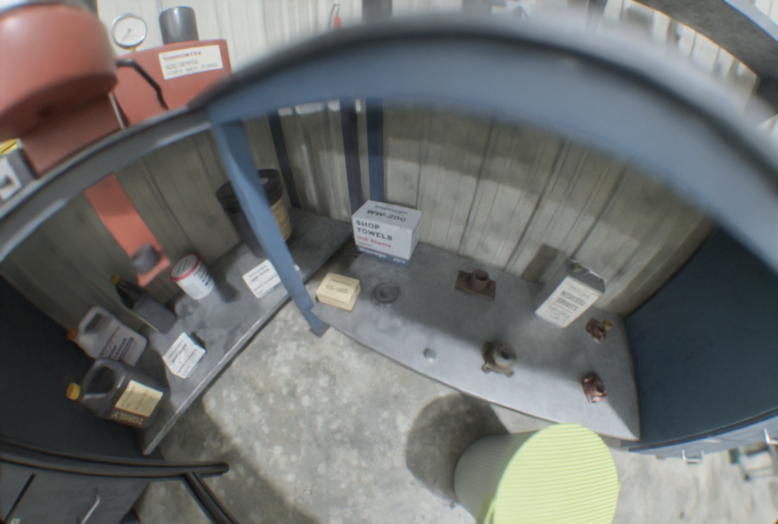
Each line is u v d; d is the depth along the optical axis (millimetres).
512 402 459
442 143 708
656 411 248
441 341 624
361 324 672
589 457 208
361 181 1020
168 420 332
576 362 513
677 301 331
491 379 520
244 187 351
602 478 161
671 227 362
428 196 894
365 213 823
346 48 114
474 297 751
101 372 287
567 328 617
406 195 944
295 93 159
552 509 154
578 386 451
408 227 750
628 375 422
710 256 216
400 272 850
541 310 650
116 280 400
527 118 96
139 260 206
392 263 889
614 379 430
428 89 114
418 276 834
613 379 431
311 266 871
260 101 183
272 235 461
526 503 180
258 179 373
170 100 270
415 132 730
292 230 996
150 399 316
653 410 261
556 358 539
